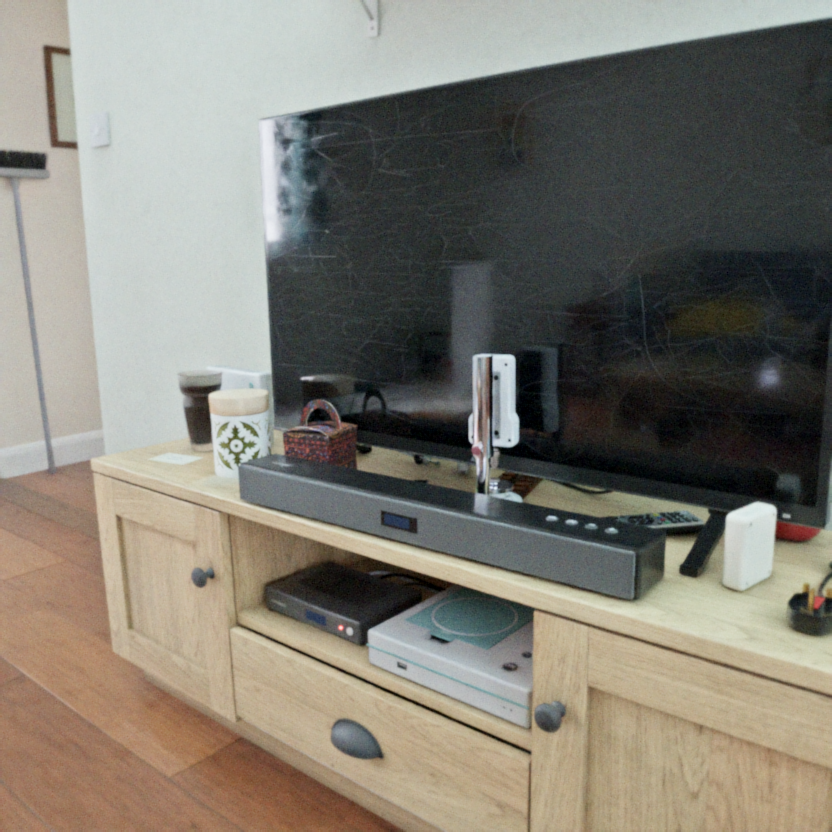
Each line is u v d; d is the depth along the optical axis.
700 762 0.811
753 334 0.921
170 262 1.992
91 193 2.185
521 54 1.275
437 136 1.163
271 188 1.411
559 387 1.101
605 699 0.874
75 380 3.406
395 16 1.423
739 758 0.782
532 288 1.103
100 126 2.086
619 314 1.026
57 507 2.798
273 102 1.661
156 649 1.489
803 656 0.731
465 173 1.143
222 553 1.294
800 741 0.732
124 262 2.130
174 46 1.846
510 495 1.136
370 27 1.457
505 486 1.120
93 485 3.078
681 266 0.963
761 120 0.876
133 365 2.183
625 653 0.839
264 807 1.247
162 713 1.514
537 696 0.924
